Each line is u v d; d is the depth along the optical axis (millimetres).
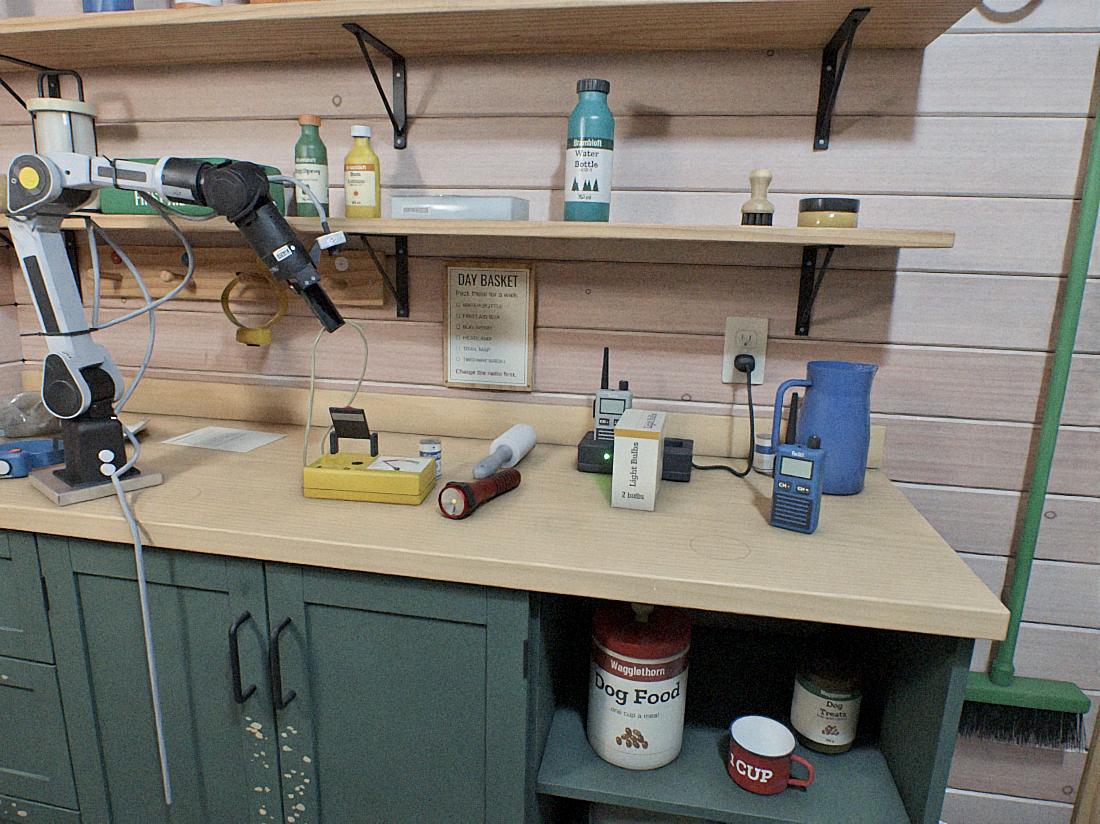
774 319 1198
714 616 1320
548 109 1191
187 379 1435
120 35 1102
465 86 1208
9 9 1332
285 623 900
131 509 936
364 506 972
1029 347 1133
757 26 991
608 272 1232
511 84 1193
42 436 1265
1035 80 1050
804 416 1077
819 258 1163
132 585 958
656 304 1229
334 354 1362
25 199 894
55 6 1313
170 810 1038
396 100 1228
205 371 1432
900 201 1122
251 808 998
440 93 1218
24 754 1071
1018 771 1291
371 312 1329
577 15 968
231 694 967
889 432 1203
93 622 986
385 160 1261
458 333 1295
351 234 1095
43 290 940
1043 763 1279
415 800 948
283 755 965
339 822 982
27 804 1086
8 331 1460
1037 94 1054
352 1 984
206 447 1222
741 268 1191
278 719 953
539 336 1280
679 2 909
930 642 856
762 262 1181
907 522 963
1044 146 1067
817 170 1135
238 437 1290
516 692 874
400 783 947
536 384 1300
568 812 1390
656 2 914
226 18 1023
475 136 1223
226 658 955
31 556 972
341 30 1061
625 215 1206
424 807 948
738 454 1240
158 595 953
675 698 941
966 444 1183
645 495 977
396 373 1347
